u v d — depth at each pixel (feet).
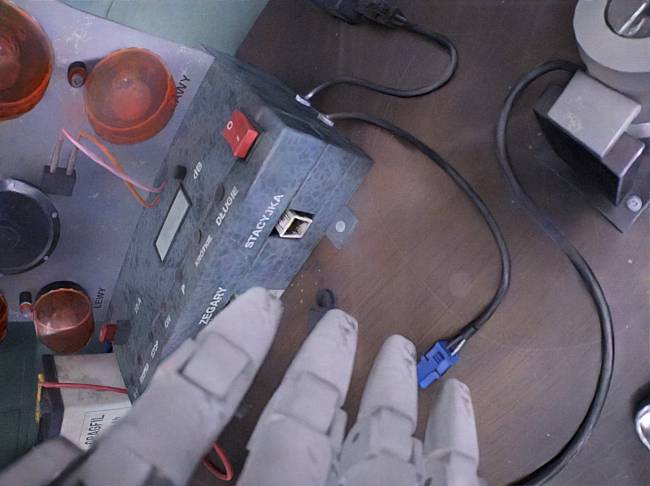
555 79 0.528
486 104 0.618
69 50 0.573
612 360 0.438
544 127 0.416
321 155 0.675
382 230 0.751
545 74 0.540
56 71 0.584
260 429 0.216
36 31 0.506
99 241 0.926
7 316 0.874
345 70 0.844
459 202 0.648
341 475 0.232
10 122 0.590
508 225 0.586
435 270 0.670
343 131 0.835
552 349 0.517
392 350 0.343
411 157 0.718
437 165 0.680
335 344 0.300
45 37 0.497
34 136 0.639
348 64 0.839
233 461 1.022
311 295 0.862
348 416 0.768
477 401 0.592
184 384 0.186
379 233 0.756
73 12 0.532
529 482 0.486
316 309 0.824
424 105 0.704
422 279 0.686
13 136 0.610
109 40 0.608
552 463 0.474
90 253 0.932
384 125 0.744
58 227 0.741
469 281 0.626
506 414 0.553
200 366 0.212
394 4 0.759
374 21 0.795
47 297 0.909
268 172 0.634
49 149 0.681
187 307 0.759
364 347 0.758
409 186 0.718
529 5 0.551
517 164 0.579
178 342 0.825
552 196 0.537
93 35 0.581
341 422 0.235
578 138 0.330
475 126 0.632
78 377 1.223
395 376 0.308
